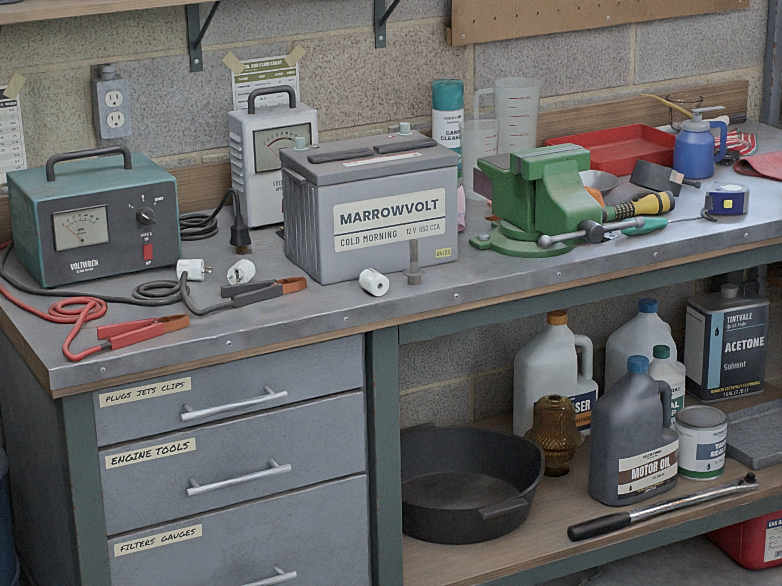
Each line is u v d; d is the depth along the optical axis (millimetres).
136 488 2471
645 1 3302
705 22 3428
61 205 2556
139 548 2509
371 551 2759
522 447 3158
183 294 2496
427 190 2619
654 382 3051
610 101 3356
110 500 2456
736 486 3117
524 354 3294
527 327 3474
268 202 2859
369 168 2557
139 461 2457
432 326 2627
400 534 2740
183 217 2892
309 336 2488
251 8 2926
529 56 3246
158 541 2521
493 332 3435
